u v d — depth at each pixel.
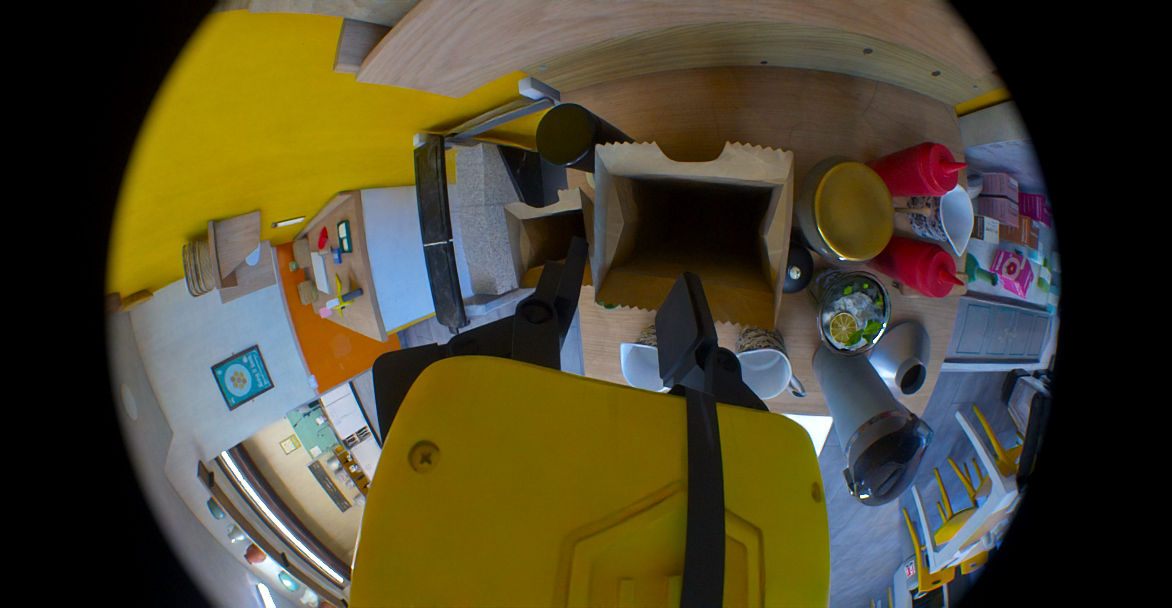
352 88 0.240
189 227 0.256
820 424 0.508
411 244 1.093
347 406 4.537
